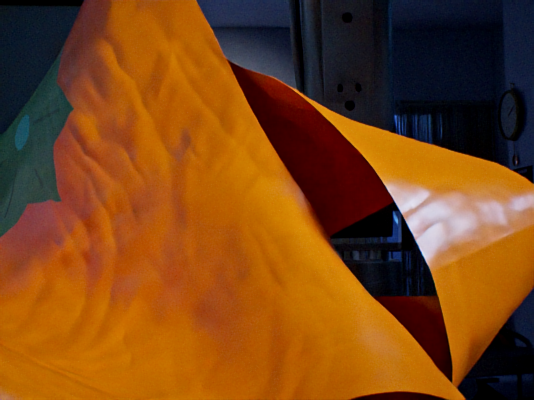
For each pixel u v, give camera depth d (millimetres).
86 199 472
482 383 3819
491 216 411
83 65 477
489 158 9688
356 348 391
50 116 490
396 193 403
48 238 482
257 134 435
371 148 415
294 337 400
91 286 461
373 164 407
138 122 459
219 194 435
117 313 448
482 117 9687
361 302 403
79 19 489
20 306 472
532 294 8110
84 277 465
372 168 446
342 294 404
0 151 537
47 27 1645
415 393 418
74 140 476
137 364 425
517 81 8304
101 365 427
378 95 814
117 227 460
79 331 447
